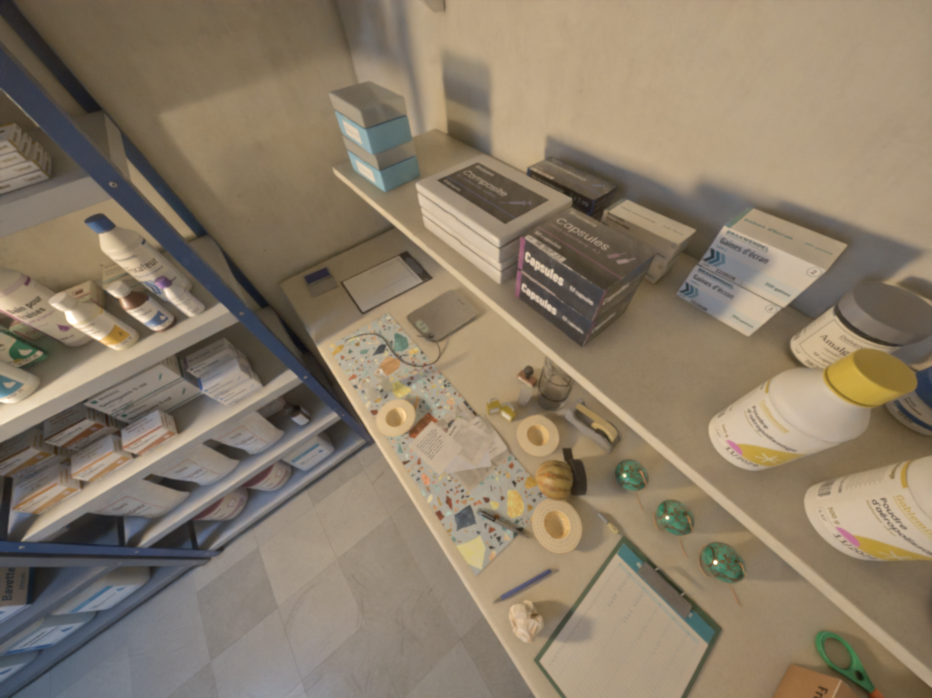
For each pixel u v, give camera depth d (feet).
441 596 4.532
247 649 4.303
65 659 4.326
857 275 1.182
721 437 1.024
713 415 1.134
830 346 1.113
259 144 3.256
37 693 4.131
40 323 2.333
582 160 1.835
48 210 1.729
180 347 2.647
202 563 4.858
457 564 2.322
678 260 1.616
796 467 1.017
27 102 1.473
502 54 1.866
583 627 2.066
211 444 4.356
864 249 1.131
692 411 1.147
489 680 4.002
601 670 1.943
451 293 3.877
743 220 1.180
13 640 3.658
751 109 1.168
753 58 1.093
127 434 3.127
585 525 2.418
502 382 3.184
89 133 2.166
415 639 4.274
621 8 1.307
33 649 3.954
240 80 2.876
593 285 1.087
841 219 1.137
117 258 2.419
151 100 2.619
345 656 4.211
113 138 2.207
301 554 4.933
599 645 2.011
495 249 1.420
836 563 0.867
